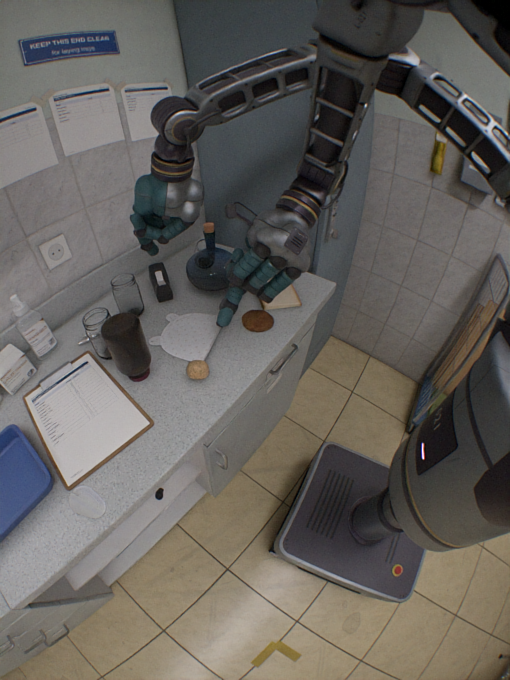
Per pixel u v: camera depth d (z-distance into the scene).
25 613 0.440
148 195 0.476
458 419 0.314
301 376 1.537
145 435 0.530
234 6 0.294
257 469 1.314
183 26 0.420
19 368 0.644
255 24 0.328
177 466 0.500
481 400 0.259
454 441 0.312
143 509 0.875
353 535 0.789
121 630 0.869
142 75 0.519
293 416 1.473
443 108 0.168
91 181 0.656
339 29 0.089
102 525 0.422
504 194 0.178
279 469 1.293
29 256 0.651
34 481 0.486
